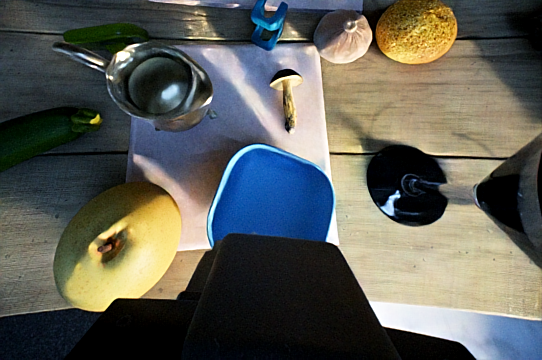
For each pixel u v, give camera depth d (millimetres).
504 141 280
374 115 284
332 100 286
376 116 284
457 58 299
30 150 244
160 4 307
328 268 58
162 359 62
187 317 73
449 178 271
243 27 303
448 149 278
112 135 275
